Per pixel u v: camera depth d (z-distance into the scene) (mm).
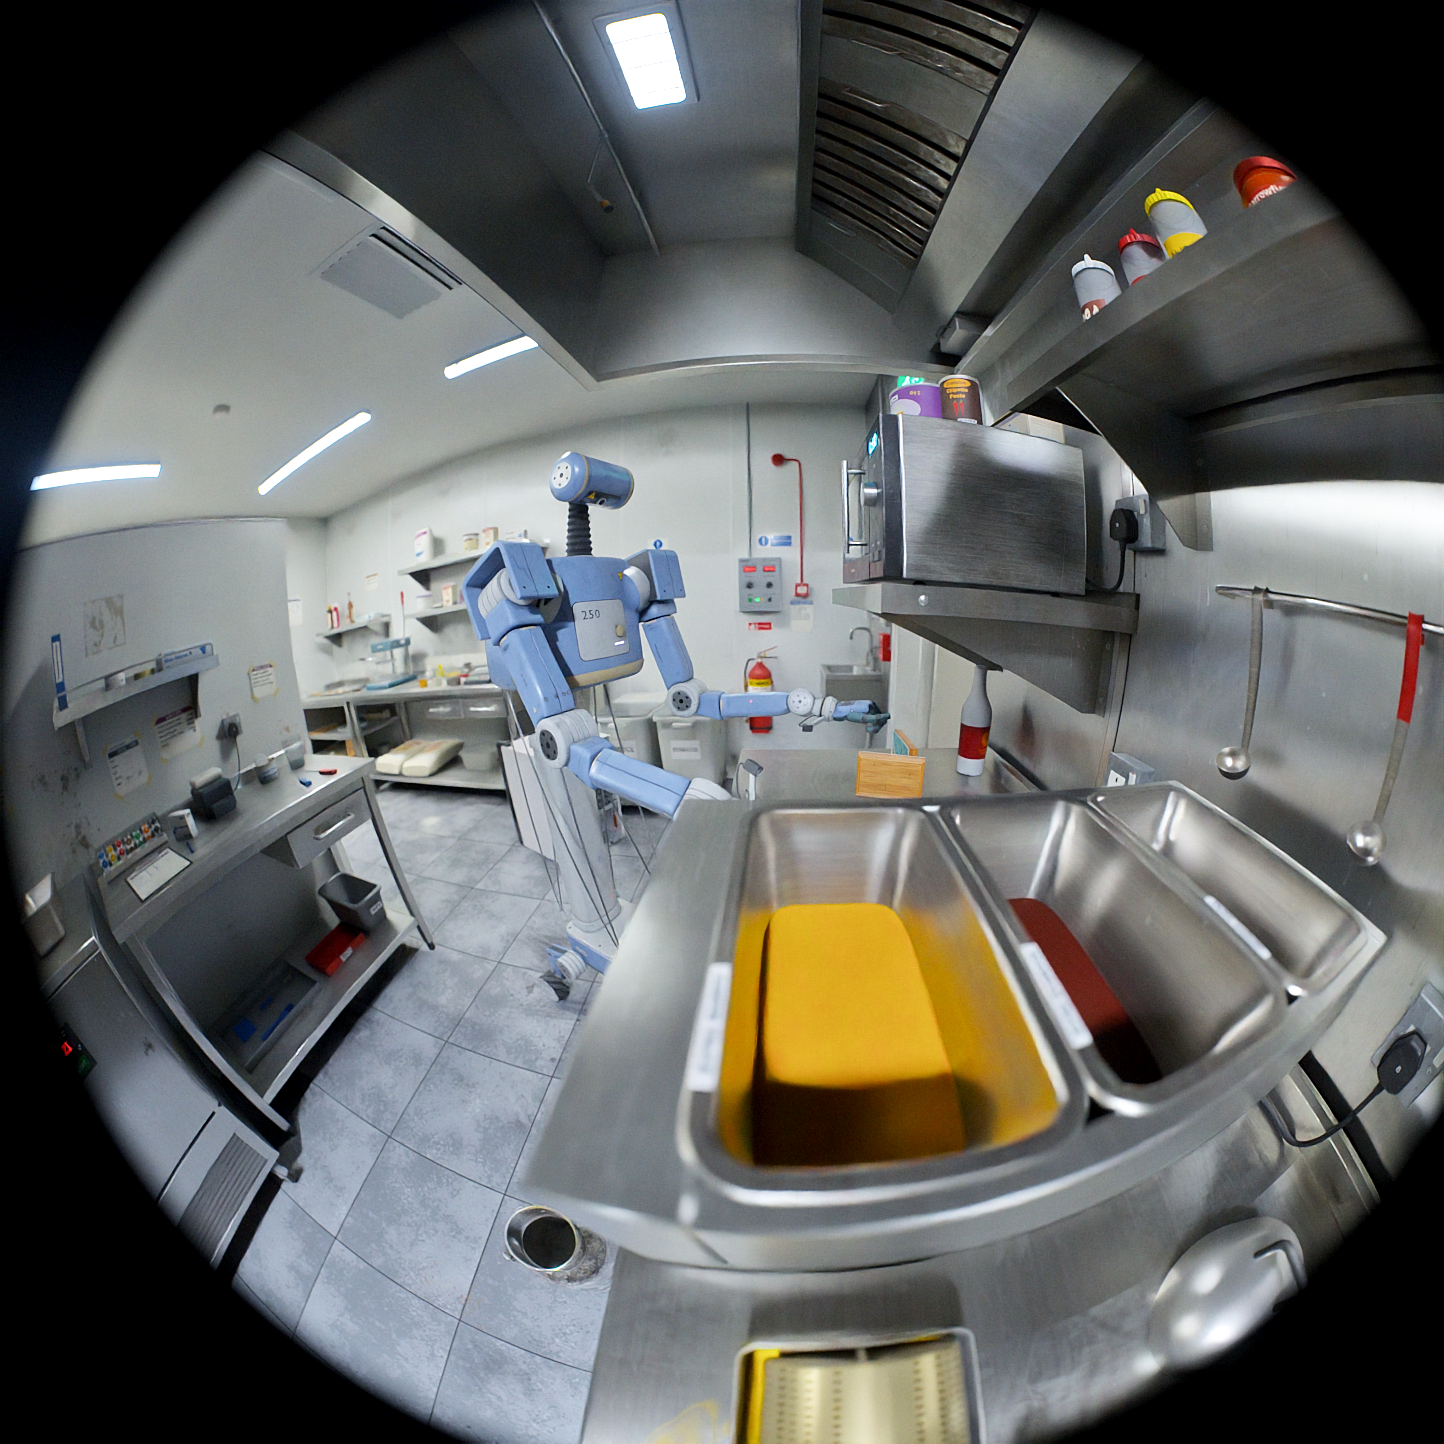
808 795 1000
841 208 584
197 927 515
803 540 2813
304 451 1362
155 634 415
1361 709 153
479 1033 1095
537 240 512
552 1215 450
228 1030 443
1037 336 602
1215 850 298
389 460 2143
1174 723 475
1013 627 647
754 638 3027
